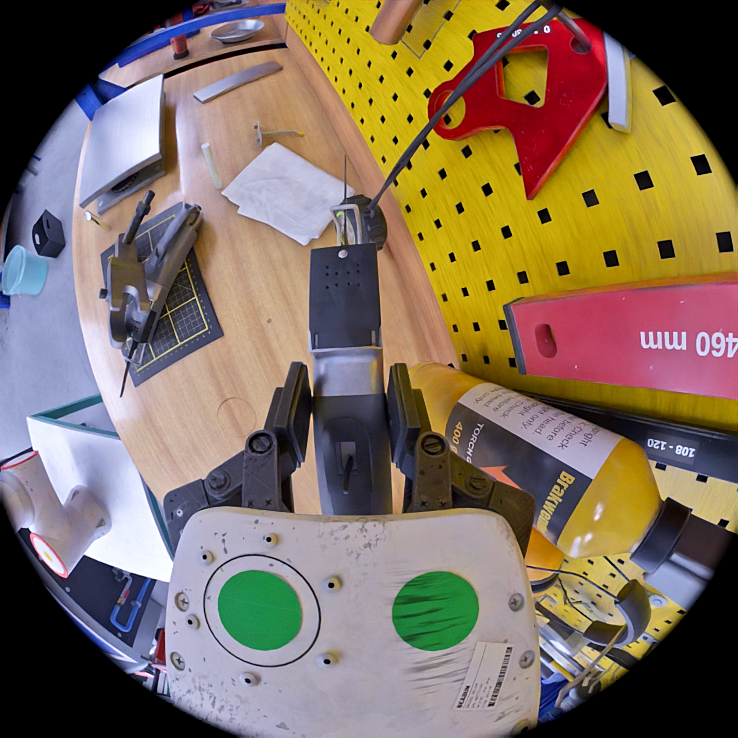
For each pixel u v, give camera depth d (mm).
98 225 183
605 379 99
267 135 289
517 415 140
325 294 126
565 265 143
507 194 142
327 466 105
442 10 51
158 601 840
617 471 70
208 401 302
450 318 285
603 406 126
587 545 66
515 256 166
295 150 309
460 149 151
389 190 297
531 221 137
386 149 227
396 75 139
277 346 332
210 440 304
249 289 313
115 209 210
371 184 326
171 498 61
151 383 269
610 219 84
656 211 55
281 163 296
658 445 81
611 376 95
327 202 327
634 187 60
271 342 328
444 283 266
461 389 197
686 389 52
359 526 55
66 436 249
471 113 106
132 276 199
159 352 269
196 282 282
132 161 169
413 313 395
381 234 250
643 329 70
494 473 134
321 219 323
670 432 72
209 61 248
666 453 75
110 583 347
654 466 93
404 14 56
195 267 279
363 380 121
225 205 286
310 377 349
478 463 150
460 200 185
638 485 61
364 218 232
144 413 265
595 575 148
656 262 69
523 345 151
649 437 88
